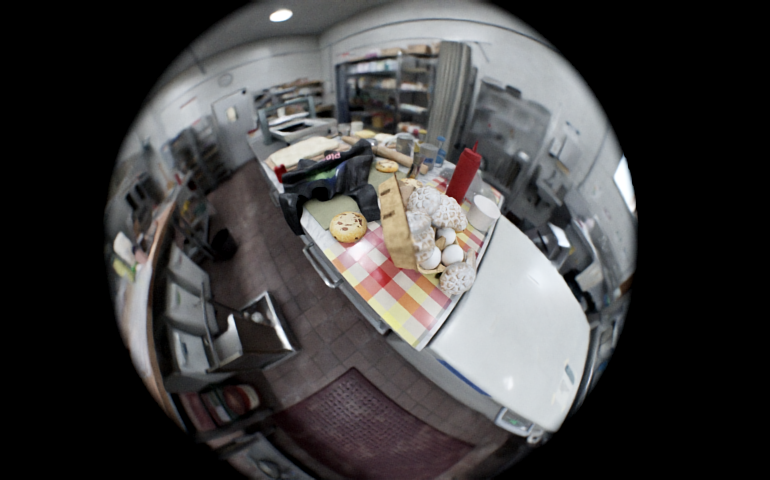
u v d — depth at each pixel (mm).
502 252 355
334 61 1864
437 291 261
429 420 511
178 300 422
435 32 541
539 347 166
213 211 1756
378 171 499
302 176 440
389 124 1932
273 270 1217
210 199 2008
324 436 415
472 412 473
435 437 383
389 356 859
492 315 252
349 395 675
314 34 1173
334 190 411
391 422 529
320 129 729
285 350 654
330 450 322
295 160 508
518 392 112
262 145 854
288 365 763
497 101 886
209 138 1647
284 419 454
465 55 471
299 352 831
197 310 592
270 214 1646
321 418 524
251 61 973
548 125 526
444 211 250
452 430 400
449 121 1129
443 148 1400
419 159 407
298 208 368
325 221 355
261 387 596
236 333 397
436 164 576
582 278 477
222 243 1267
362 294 259
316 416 529
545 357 138
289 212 349
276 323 846
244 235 1447
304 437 377
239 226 1533
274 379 669
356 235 315
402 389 703
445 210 249
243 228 1513
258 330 570
